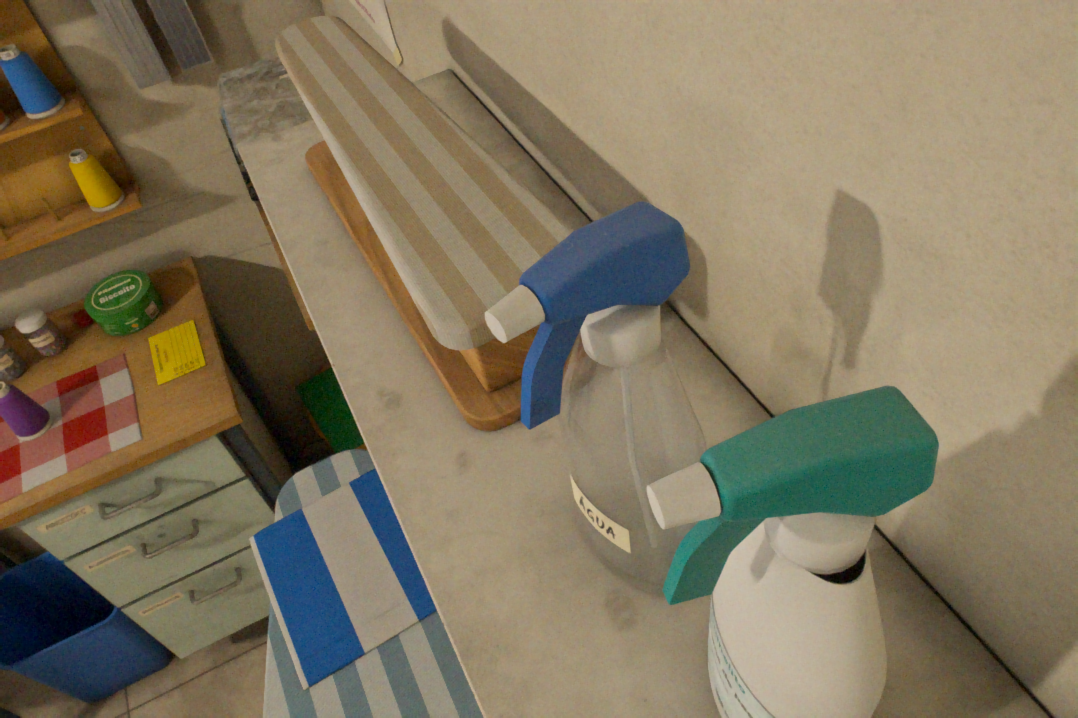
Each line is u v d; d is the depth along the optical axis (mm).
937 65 279
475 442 525
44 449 1391
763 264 442
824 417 225
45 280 1621
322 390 1857
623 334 310
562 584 451
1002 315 300
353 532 1102
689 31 411
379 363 585
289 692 966
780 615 274
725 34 384
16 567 1842
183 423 1387
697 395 526
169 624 1689
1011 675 393
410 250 489
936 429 365
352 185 553
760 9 353
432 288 463
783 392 484
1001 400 319
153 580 1580
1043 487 318
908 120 302
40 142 1442
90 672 1820
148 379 1472
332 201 705
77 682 1823
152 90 1481
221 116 1432
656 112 481
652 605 436
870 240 351
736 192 436
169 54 1454
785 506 224
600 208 633
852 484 225
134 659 1863
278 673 984
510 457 514
